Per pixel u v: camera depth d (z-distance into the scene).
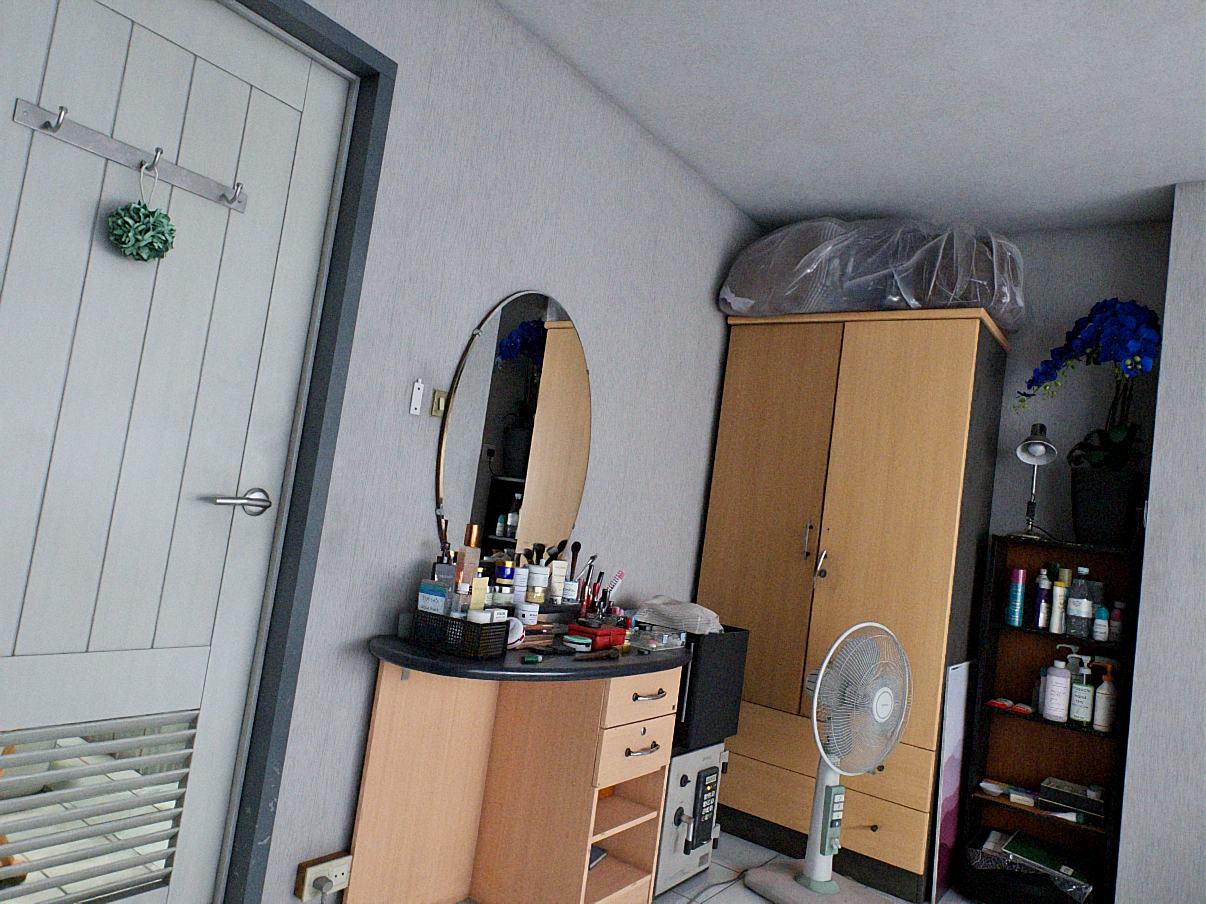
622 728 2.145
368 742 1.953
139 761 1.655
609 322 2.678
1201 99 2.179
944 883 2.708
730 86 2.429
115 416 1.575
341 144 1.920
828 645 2.870
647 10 2.121
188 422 1.689
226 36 1.697
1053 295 3.097
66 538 1.521
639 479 2.880
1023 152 2.580
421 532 2.089
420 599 1.913
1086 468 2.754
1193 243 2.593
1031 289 3.144
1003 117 2.395
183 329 1.668
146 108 1.585
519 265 2.317
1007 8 1.928
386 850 2.004
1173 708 2.455
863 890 2.548
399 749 2.016
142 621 1.641
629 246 2.741
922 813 2.624
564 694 2.162
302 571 1.811
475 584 1.916
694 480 3.192
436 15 2.020
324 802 1.905
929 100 2.359
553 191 2.413
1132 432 2.773
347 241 1.871
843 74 2.288
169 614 1.683
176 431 1.670
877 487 2.851
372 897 1.978
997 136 2.505
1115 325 2.676
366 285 1.905
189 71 1.646
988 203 2.977
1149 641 2.512
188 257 1.667
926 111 2.419
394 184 1.951
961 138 2.546
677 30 2.189
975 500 2.870
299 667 1.821
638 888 2.277
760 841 2.921
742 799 2.968
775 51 2.223
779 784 2.899
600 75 2.467
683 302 3.041
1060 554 2.945
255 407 1.799
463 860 2.223
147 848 2.281
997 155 2.621
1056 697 2.716
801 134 2.658
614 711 2.110
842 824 2.758
